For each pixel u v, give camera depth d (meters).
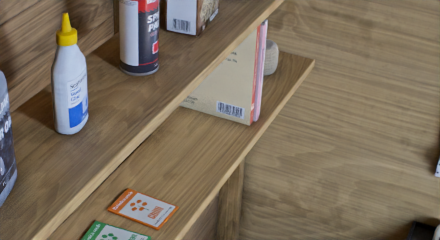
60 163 1.031
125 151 1.074
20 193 0.971
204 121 1.679
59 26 1.309
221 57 1.327
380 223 2.206
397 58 1.937
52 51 1.310
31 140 1.073
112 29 1.485
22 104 1.154
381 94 2.006
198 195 1.458
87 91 1.194
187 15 1.350
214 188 1.480
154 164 1.536
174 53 1.314
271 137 2.227
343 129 2.109
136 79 1.232
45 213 0.940
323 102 2.095
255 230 2.427
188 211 1.416
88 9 1.383
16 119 1.117
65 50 1.035
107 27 1.465
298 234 2.359
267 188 2.324
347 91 2.047
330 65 2.031
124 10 1.189
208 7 1.390
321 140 2.157
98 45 1.452
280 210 2.344
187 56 1.306
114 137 1.090
